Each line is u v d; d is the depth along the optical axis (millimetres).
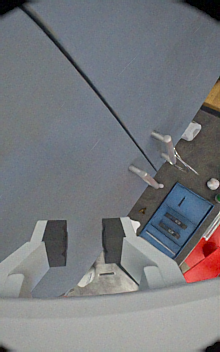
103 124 193
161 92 250
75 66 135
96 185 260
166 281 56
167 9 156
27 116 123
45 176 171
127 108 210
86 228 324
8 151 126
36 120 130
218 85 830
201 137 833
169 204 845
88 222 316
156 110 270
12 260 61
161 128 327
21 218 177
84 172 217
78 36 114
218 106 816
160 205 867
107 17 120
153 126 295
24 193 162
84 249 384
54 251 76
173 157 366
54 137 152
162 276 58
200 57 283
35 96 118
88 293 952
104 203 322
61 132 155
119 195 359
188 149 852
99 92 164
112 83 167
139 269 72
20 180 150
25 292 55
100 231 397
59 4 90
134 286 851
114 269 913
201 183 800
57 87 127
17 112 115
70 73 128
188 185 825
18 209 167
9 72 97
